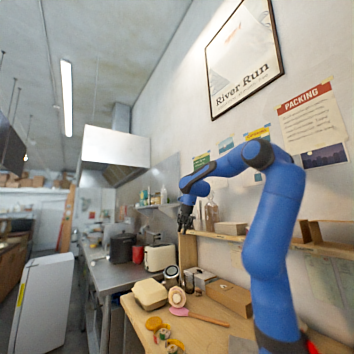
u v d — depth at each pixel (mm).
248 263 428
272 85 897
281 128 834
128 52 2198
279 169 494
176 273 993
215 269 1121
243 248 461
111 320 1157
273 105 881
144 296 822
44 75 2524
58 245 6364
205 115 1362
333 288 630
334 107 671
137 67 2428
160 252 1353
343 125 644
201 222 1161
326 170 673
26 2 1692
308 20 787
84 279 2944
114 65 2382
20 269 3434
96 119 3724
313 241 581
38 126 3928
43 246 6779
